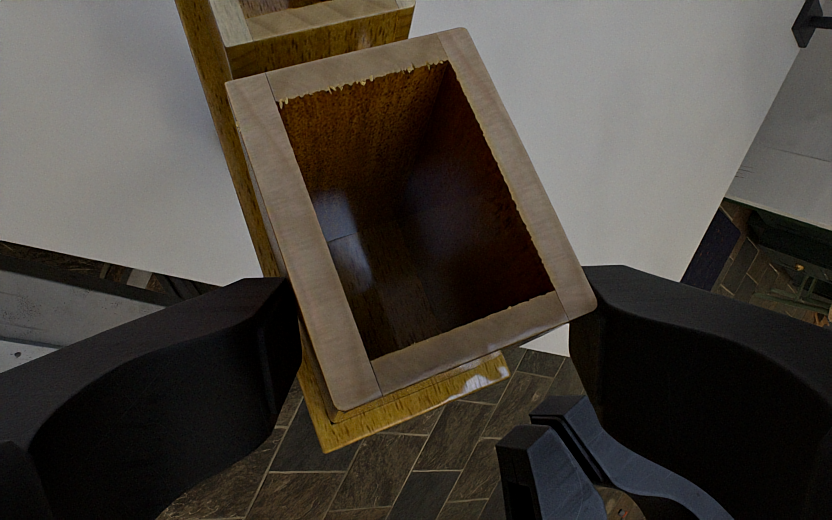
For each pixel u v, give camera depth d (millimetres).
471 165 98
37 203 338
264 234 155
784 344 65
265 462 1575
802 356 61
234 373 81
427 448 2031
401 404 147
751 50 808
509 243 94
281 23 113
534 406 2398
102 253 372
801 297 3627
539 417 144
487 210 98
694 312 76
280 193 81
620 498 3567
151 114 358
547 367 2338
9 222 333
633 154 720
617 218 755
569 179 656
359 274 156
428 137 115
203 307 88
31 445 52
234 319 82
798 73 1090
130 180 366
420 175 128
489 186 94
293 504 1712
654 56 667
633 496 153
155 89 354
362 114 99
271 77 87
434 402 148
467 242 112
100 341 76
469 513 2414
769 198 1039
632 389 79
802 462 57
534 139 592
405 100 100
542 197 88
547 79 570
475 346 79
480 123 90
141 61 343
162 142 369
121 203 368
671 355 73
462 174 104
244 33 111
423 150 120
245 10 177
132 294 711
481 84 93
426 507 2182
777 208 1024
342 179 122
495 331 80
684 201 857
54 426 57
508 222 91
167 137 370
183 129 374
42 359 71
